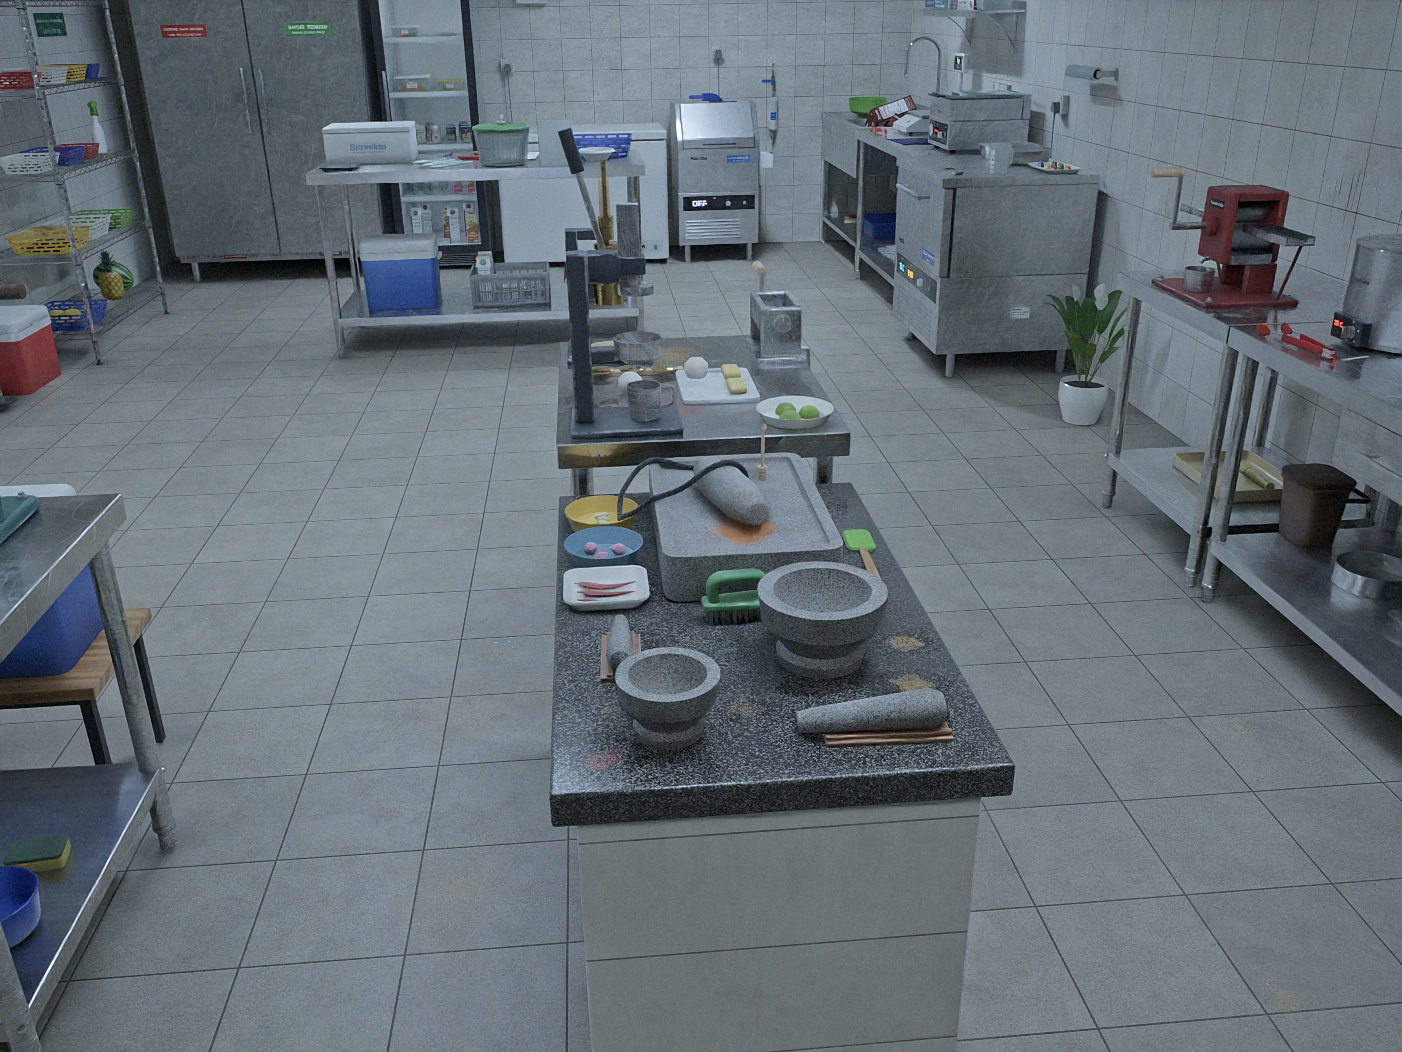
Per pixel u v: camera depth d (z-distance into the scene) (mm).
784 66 8174
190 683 3091
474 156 5960
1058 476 4337
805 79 8221
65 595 2470
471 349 6069
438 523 4027
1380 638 2812
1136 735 2809
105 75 7299
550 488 4304
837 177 8510
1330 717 2867
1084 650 3178
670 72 8123
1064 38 5597
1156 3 4695
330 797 2635
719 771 1521
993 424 4878
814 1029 1720
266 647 3260
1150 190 4823
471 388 5448
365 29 7358
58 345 6266
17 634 1800
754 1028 1709
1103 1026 2016
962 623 3326
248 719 2930
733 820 1555
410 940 2227
